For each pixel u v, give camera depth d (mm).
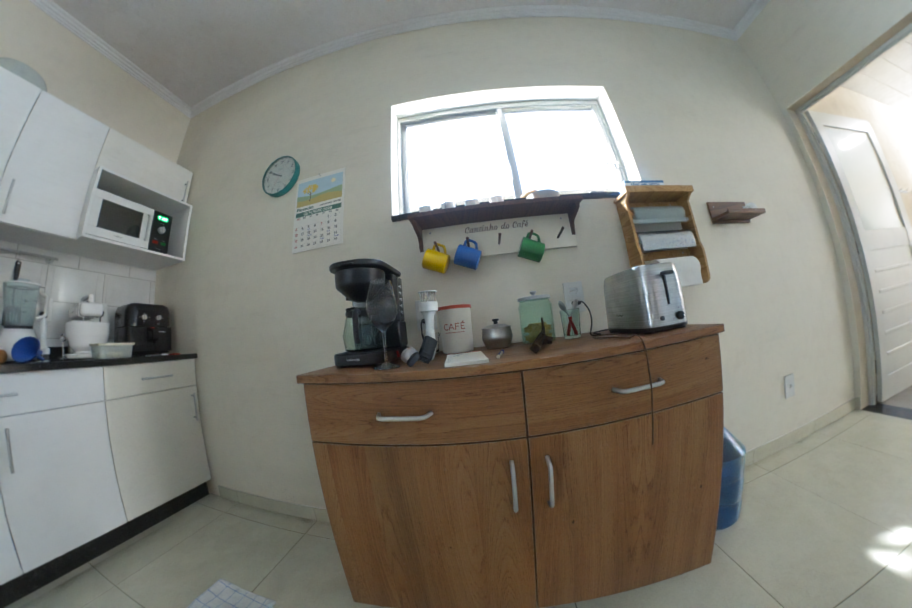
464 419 539
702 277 908
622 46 1152
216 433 1054
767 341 885
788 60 833
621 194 957
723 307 933
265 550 708
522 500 503
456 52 1219
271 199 1187
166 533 636
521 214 1013
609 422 515
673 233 924
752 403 857
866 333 749
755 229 956
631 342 522
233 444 1039
